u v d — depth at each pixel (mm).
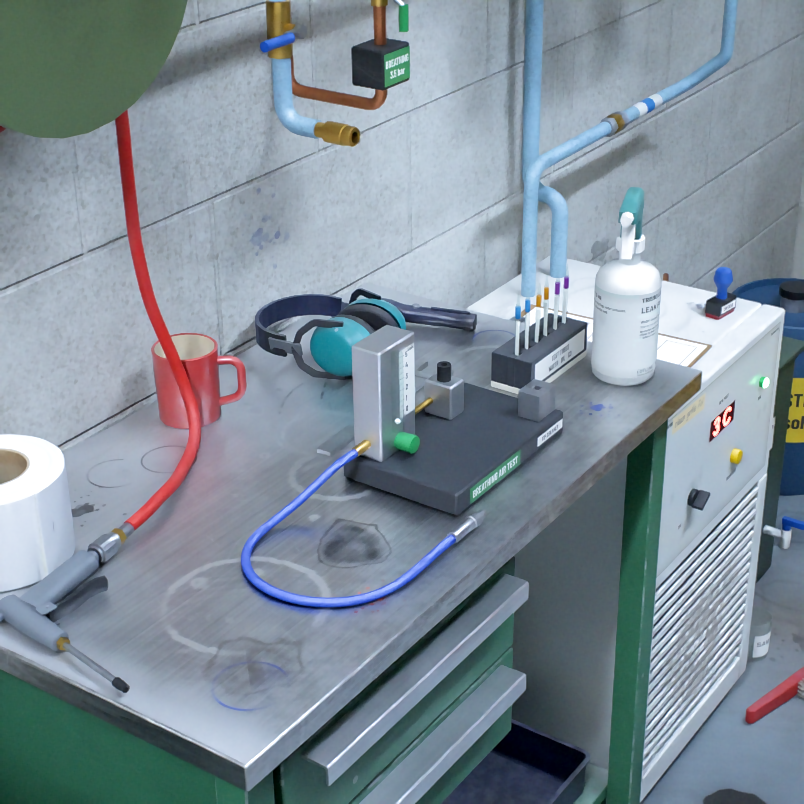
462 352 2083
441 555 1638
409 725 1653
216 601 1568
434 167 2400
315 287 2216
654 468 2052
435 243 2460
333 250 2230
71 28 1457
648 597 2159
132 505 1739
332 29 2095
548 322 2046
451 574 1606
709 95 3220
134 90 1548
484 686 1774
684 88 2835
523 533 1693
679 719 2584
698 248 3387
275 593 1566
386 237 2337
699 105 3191
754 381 2452
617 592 2327
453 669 1707
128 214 1712
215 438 1876
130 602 1569
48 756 1670
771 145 3597
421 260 2438
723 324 2438
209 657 1485
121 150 1670
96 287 1841
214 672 1464
